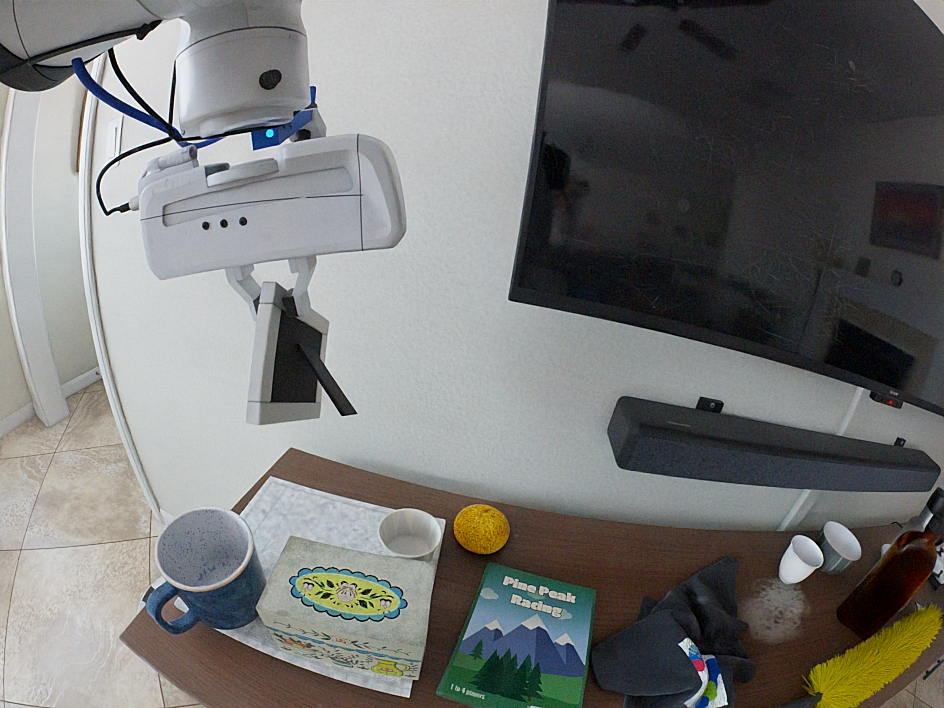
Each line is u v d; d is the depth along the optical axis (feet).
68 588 1.757
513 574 1.207
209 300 1.776
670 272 0.995
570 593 1.128
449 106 1.215
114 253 1.845
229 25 0.379
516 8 0.998
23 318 2.922
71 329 4.395
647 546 1.390
